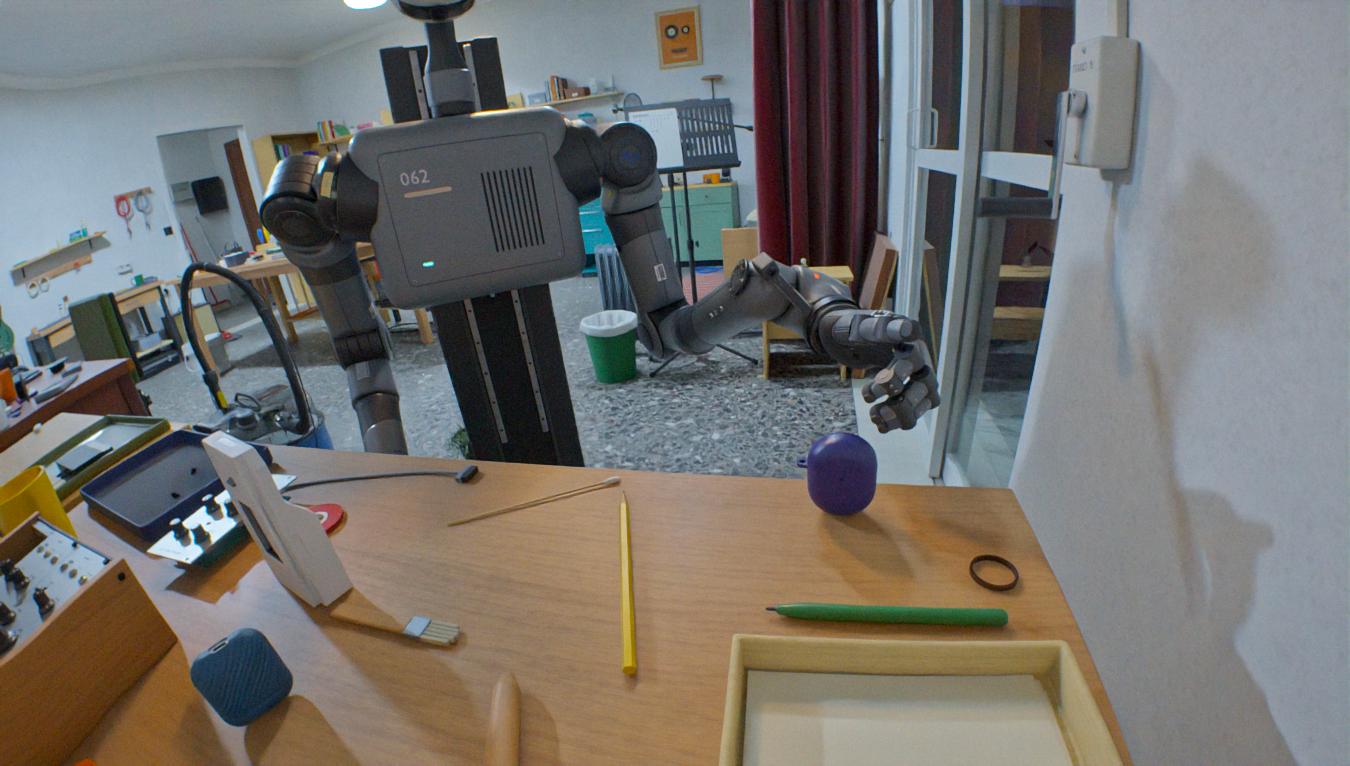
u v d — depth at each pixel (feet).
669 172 7.310
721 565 1.162
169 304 13.542
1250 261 1.046
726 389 7.793
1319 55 0.681
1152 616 1.434
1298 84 0.754
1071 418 2.096
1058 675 0.766
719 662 0.934
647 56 14.625
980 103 3.742
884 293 7.061
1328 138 0.708
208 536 1.266
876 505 1.296
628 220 2.559
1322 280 0.802
